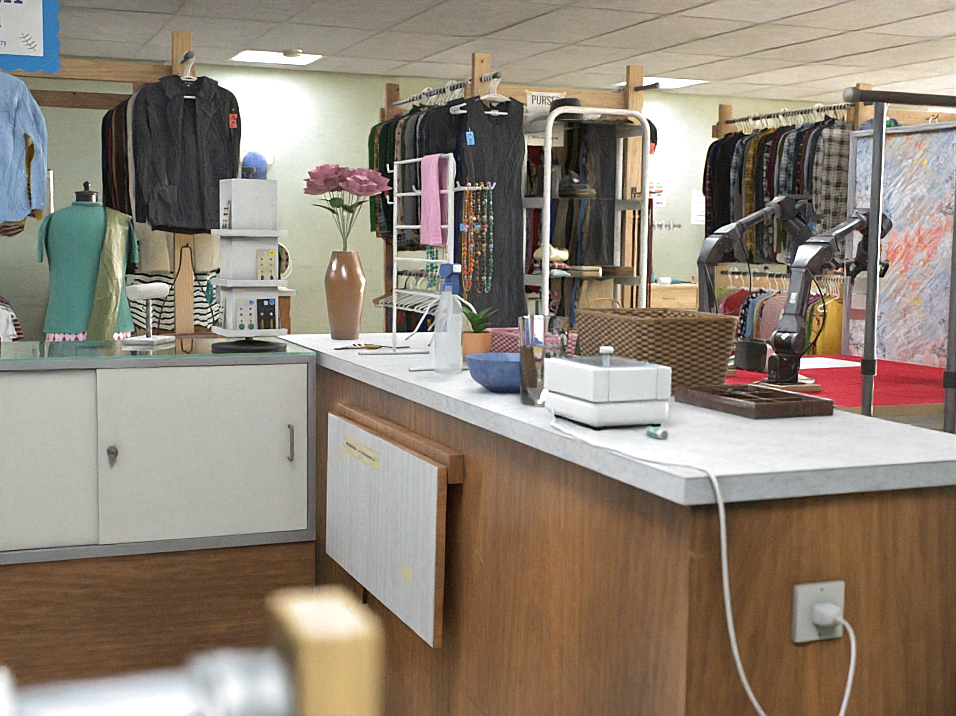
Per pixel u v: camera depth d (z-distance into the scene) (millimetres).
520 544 2369
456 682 2700
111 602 3406
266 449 3516
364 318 9855
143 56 8896
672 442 2063
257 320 3537
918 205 4560
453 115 6668
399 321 7515
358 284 3910
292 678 396
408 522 2778
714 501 1786
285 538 3556
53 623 3355
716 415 2382
